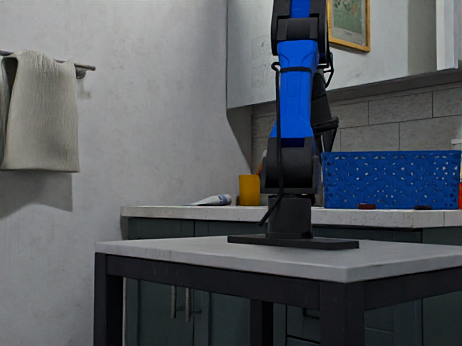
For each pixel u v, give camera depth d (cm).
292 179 85.7
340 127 176.1
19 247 152.1
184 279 74.3
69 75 151.8
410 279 64.9
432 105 153.5
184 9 188.6
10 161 141.8
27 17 155.2
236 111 201.7
